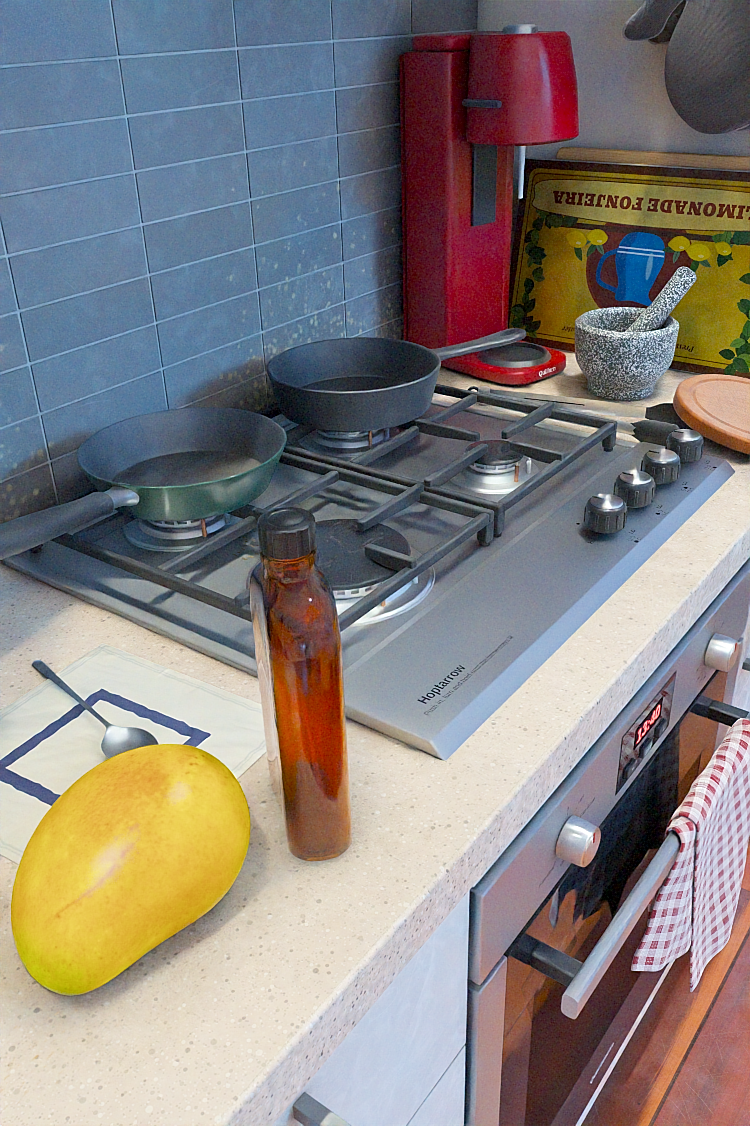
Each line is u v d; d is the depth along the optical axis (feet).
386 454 3.747
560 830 2.657
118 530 3.267
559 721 2.359
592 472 3.546
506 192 4.460
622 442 3.750
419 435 3.901
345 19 3.935
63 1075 1.611
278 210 3.926
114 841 1.718
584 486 3.412
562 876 2.825
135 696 2.491
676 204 4.346
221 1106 1.557
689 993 5.093
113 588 2.938
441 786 2.176
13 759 2.295
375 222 4.437
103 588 2.940
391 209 4.505
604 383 4.174
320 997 1.723
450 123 4.108
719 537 3.128
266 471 3.035
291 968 1.777
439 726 2.294
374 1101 2.205
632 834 3.293
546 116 3.885
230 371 3.957
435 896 1.954
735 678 3.911
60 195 3.130
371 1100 2.190
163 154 3.407
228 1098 1.568
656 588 2.872
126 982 1.762
